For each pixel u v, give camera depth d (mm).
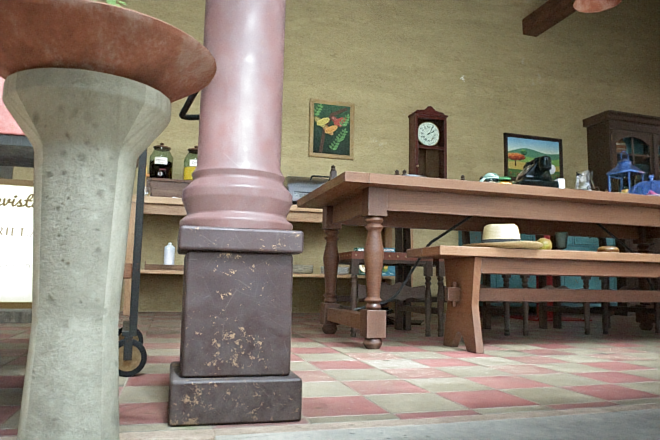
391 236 5159
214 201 1157
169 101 810
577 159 5936
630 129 5764
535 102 5861
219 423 1086
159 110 773
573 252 2448
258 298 1153
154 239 4660
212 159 1200
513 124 5756
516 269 2405
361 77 5335
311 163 5108
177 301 4660
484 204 2605
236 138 1193
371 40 5405
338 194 2680
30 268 1108
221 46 1223
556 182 2721
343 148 5190
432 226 3283
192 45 741
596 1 3573
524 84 5846
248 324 1142
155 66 740
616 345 2678
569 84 6011
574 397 1420
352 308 2887
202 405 1079
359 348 2400
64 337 707
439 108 5534
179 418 1065
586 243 5292
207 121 1222
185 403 1071
